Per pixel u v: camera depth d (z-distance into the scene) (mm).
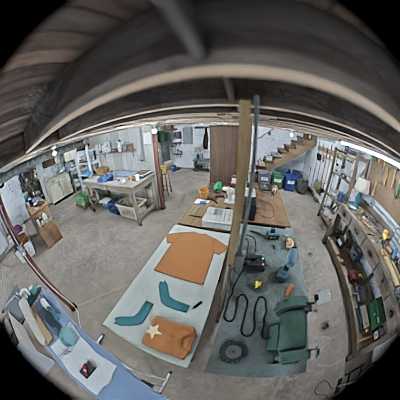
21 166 1612
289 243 1092
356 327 505
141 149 2859
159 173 2997
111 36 145
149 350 483
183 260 1129
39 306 375
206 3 91
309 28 71
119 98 616
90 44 153
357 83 87
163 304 778
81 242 2214
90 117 720
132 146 2797
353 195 1903
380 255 657
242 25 110
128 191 2490
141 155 2923
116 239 2408
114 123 1142
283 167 5145
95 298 1319
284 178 4253
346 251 1602
